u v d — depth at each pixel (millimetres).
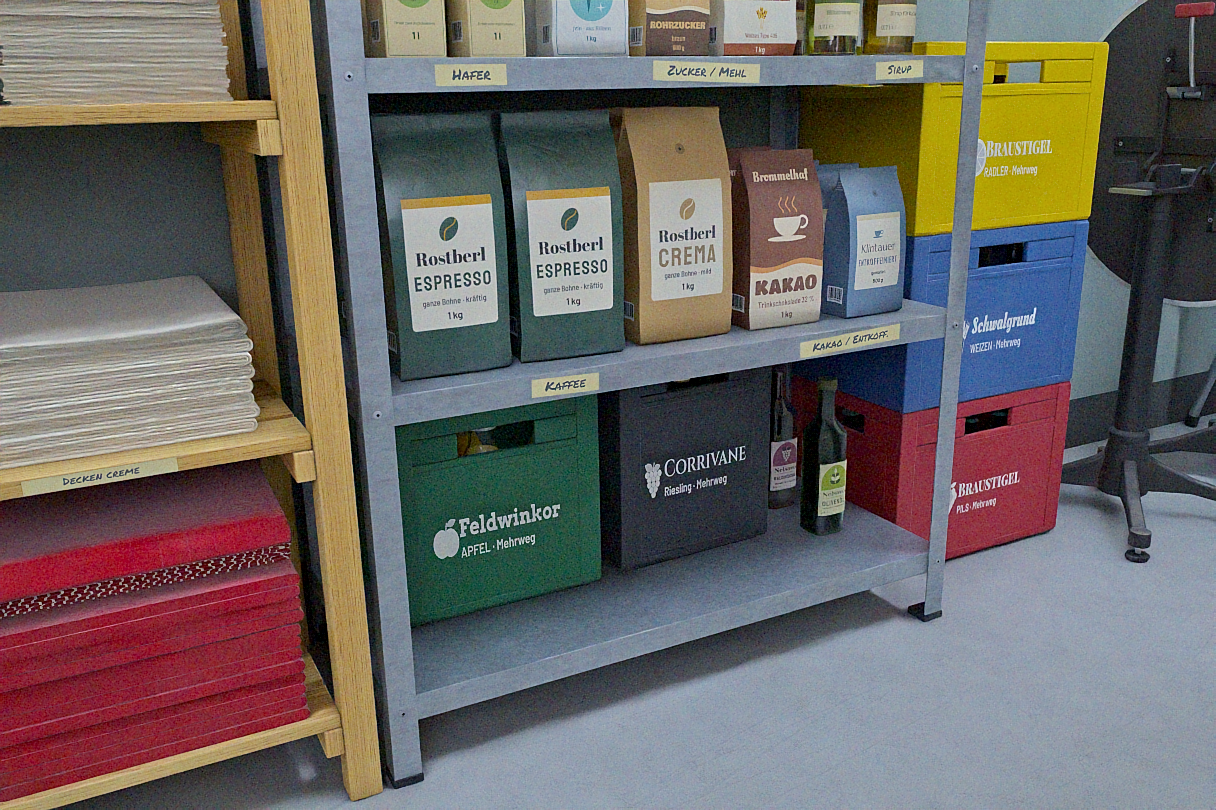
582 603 1509
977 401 1818
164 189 1437
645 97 1737
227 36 1382
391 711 1275
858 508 1827
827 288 1545
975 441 1839
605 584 1565
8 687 1077
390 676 1262
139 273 1448
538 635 1423
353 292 1128
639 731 1412
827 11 1382
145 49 1026
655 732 1409
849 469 1889
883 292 1541
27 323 1151
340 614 1212
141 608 1120
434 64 1111
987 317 1779
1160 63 1962
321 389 1137
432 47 1138
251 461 1326
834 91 1775
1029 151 1729
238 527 1158
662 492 1586
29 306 1249
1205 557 1891
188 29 1043
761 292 1445
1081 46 1726
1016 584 1804
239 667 1190
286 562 1216
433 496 1401
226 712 1196
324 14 1053
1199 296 1962
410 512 1390
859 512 1810
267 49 1056
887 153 1685
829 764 1336
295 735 1231
